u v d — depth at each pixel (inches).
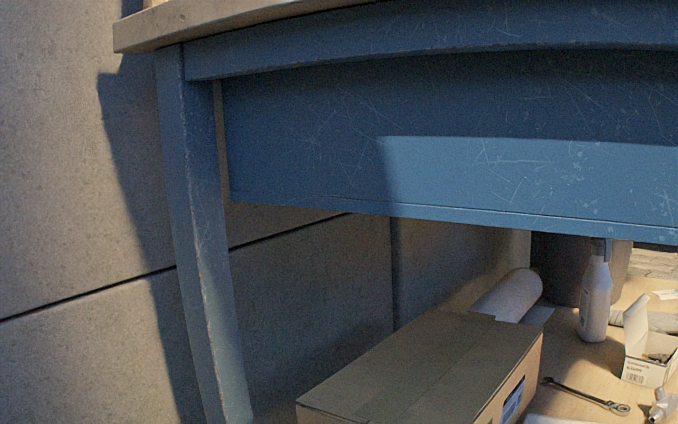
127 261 22.52
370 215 36.76
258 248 28.84
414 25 12.51
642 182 11.49
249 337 28.91
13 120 17.56
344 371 26.95
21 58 17.35
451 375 25.63
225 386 21.38
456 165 14.62
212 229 20.18
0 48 16.54
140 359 23.37
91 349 21.27
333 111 16.76
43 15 17.69
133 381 23.10
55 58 18.54
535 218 13.52
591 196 12.42
